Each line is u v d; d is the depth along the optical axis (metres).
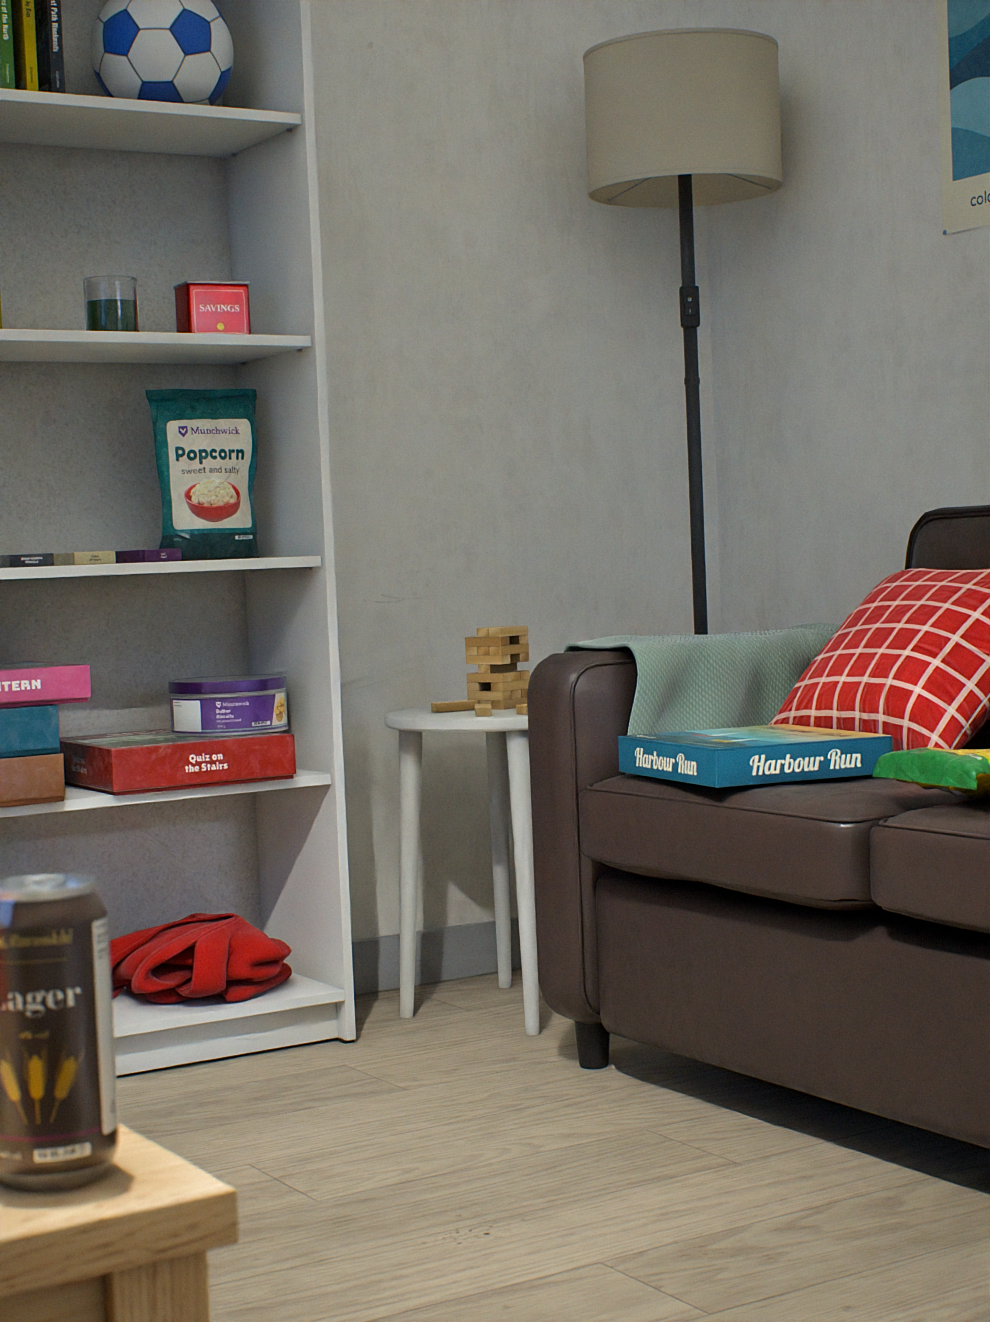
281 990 3.283
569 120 3.844
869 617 2.943
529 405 3.813
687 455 4.002
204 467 3.254
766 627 3.936
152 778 3.087
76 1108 1.036
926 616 2.843
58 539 3.316
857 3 3.619
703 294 4.013
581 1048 3.054
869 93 3.607
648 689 2.969
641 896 2.852
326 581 3.234
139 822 3.398
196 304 3.210
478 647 3.454
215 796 3.467
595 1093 2.914
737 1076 2.976
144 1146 1.113
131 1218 1.002
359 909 3.653
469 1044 3.238
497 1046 3.217
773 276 3.855
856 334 3.673
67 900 1.037
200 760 3.125
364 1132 2.763
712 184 3.842
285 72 3.246
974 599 2.831
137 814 3.396
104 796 3.066
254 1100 2.952
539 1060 3.117
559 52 3.830
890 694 2.780
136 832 3.396
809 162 3.751
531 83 3.800
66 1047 1.032
